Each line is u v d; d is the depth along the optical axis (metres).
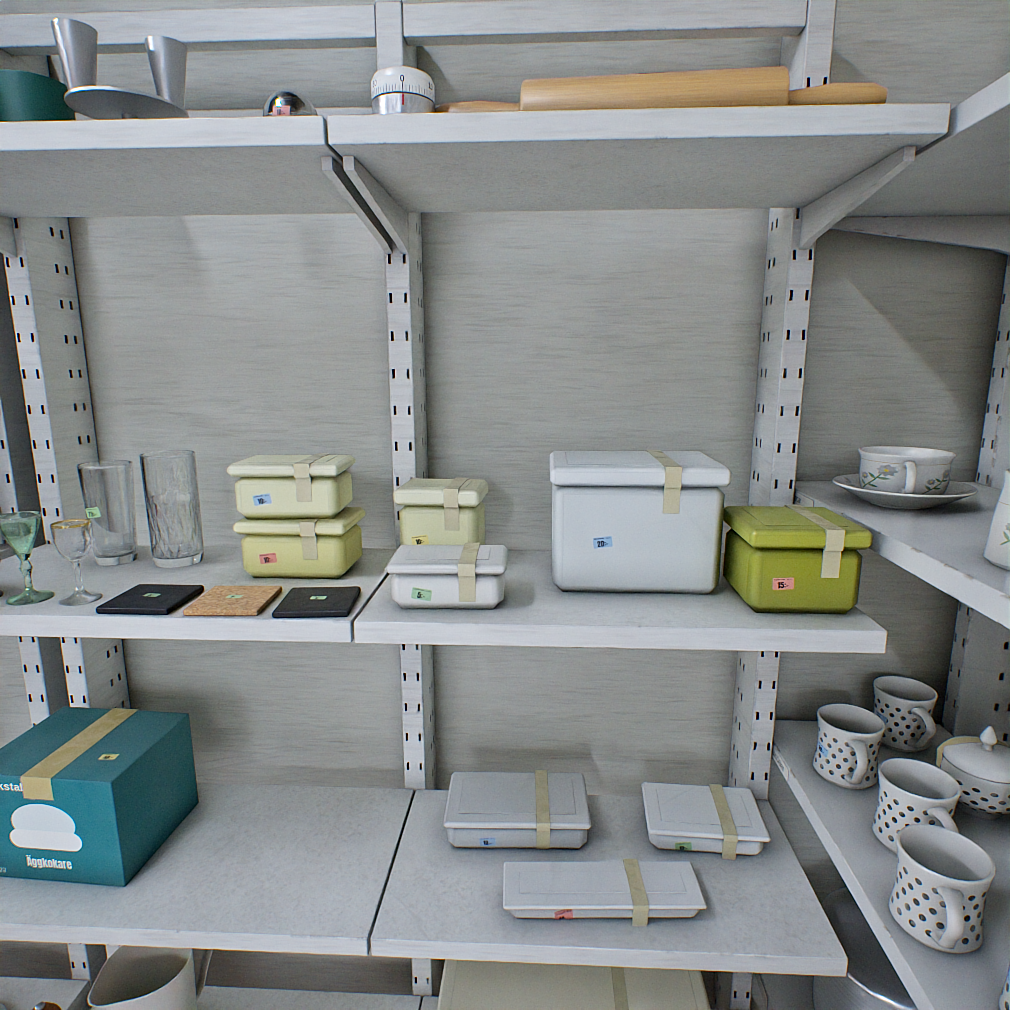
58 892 0.847
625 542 0.759
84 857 0.851
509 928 0.792
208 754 1.173
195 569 0.875
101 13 0.852
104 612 0.718
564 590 0.784
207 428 1.055
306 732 1.155
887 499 0.788
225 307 1.015
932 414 0.994
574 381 1.011
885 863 0.771
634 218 0.960
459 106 0.679
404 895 0.842
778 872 0.879
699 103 0.636
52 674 1.067
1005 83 0.517
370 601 0.757
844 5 0.893
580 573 0.769
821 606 0.703
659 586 0.768
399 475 0.953
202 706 1.155
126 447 1.068
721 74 0.635
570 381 1.011
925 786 0.819
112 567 0.885
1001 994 0.595
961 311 0.963
